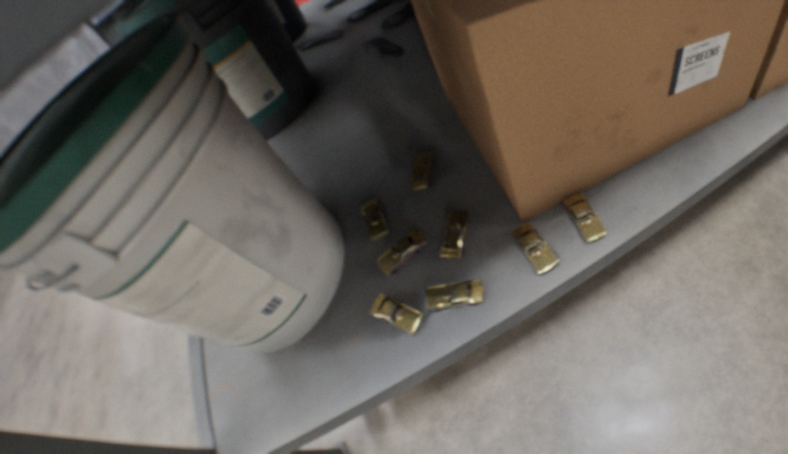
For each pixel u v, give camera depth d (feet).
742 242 2.652
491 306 1.403
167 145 0.643
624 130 1.503
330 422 1.152
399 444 1.942
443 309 1.402
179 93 0.663
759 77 1.893
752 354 2.163
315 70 2.580
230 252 0.896
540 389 2.149
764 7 1.353
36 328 2.175
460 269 1.502
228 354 1.265
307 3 3.643
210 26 1.394
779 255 2.561
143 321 2.370
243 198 0.937
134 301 0.660
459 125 2.011
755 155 1.901
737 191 2.927
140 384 1.994
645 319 2.376
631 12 1.033
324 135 2.075
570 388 2.144
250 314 1.039
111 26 8.894
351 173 1.862
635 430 1.964
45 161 0.348
